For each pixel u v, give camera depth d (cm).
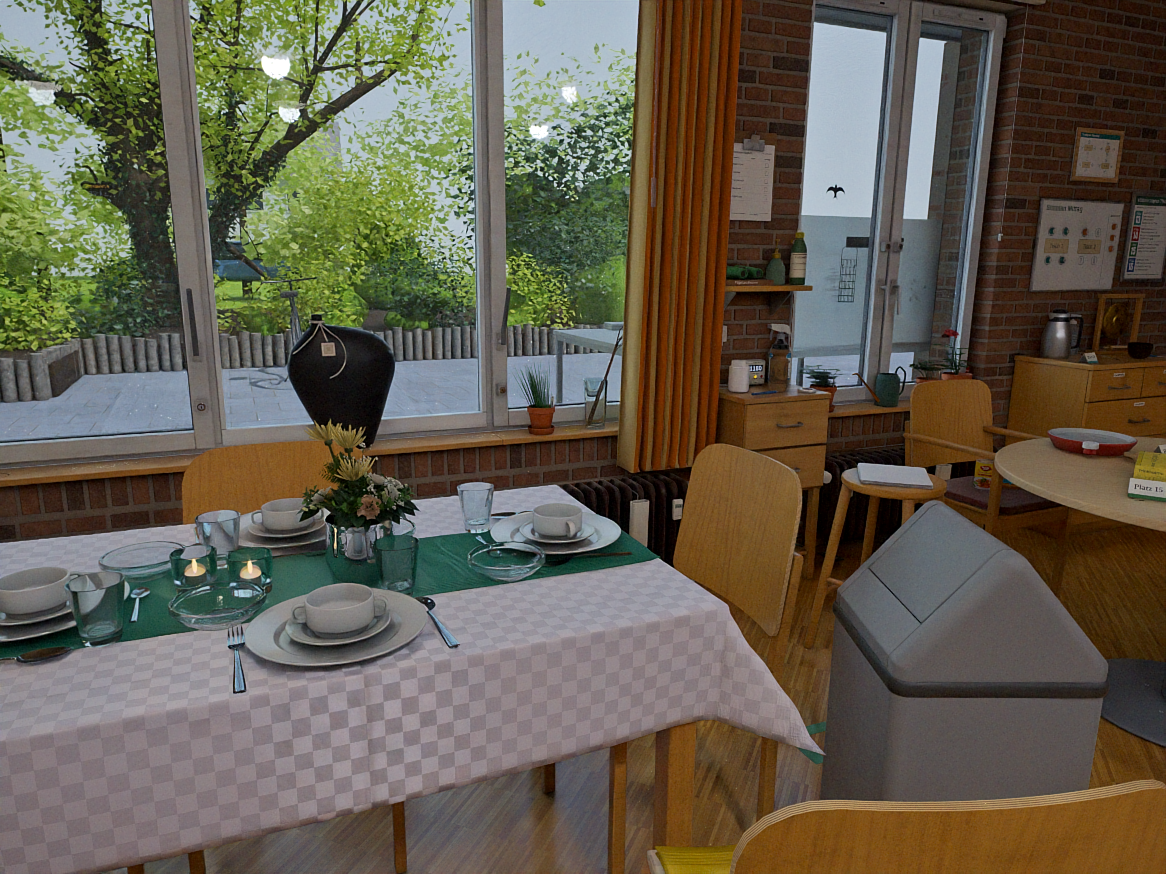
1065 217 406.3
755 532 186.1
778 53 327.6
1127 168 418.7
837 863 69.4
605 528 173.8
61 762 101.9
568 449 327.3
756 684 138.9
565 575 153.0
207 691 111.3
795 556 170.7
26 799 101.2
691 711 141.8
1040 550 384.0
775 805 203.2
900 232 380.7
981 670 138.4
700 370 323.3
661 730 146.7
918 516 164.9
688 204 300.9
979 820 67.3
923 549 155.7
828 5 344.6
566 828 194.4
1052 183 400.1
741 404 316.8
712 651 139.5
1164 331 456.1
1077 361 390.0
